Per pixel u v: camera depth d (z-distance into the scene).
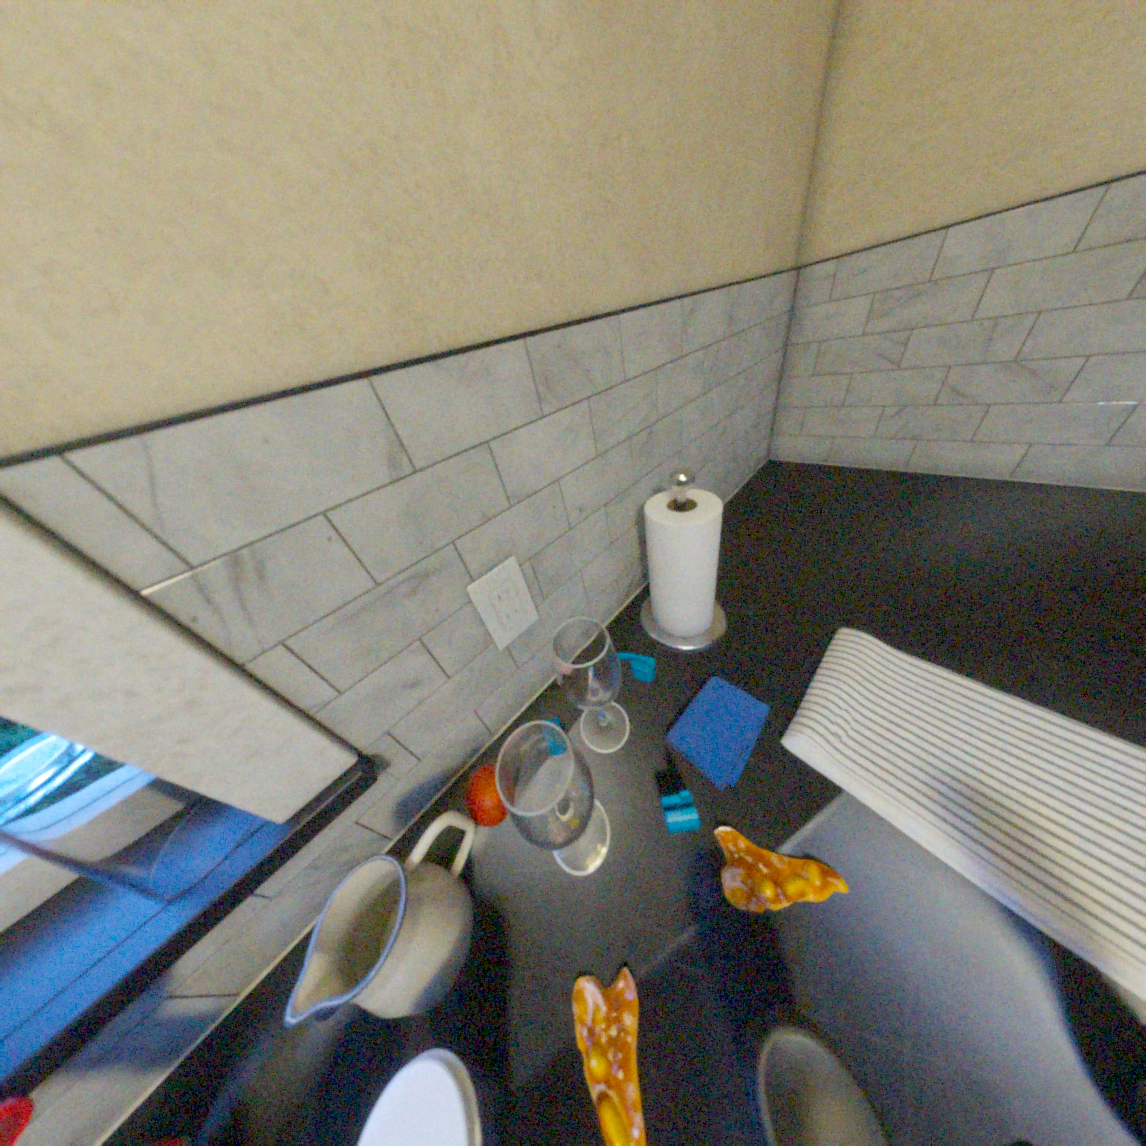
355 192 0.200
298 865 0.299
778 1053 0.170
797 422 0.857
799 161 0.579
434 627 0.327
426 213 0.228
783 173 0.553
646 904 0.289
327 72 0.179
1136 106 0.414
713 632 0.494
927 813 0.292
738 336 0.599
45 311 0.144
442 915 0.267
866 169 0.582
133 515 0.174
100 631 0.171
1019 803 0.286
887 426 0.735
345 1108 0.239
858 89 0.547
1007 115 0.473
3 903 0.246
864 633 0.438
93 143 0.140
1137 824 0.263
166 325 0.167
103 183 0.144
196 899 0.240
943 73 0.490
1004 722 0.334
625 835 0.331
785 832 0.307
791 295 0.719
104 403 0.161
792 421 0.864
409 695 0.329
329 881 0.328
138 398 0.167
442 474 0.284
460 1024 0.259
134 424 0.169
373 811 0.340
